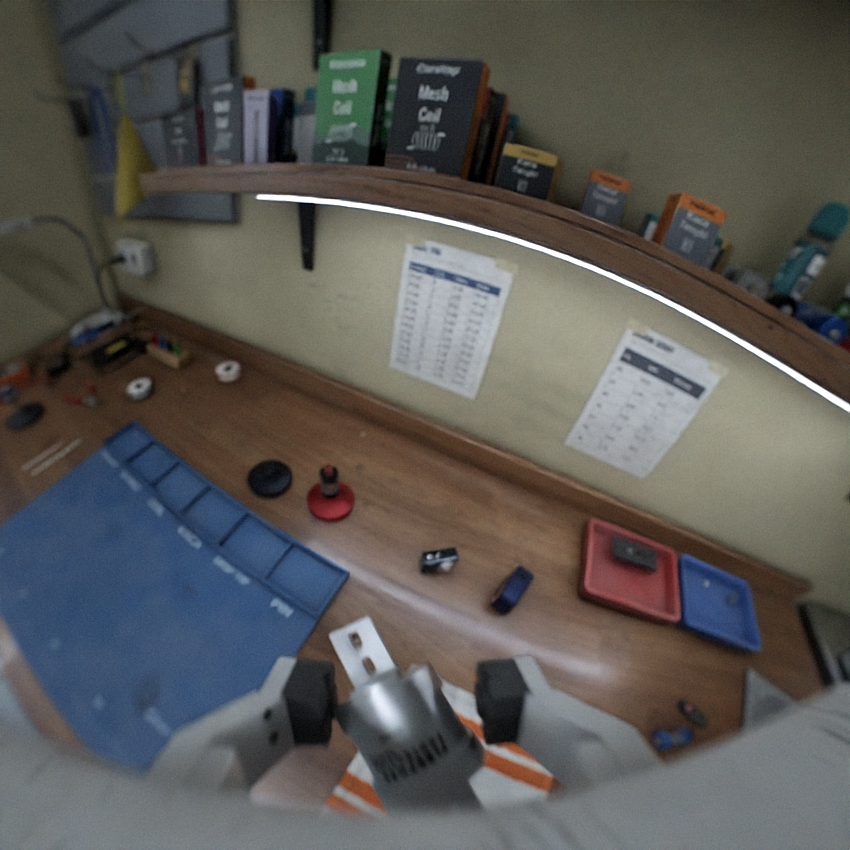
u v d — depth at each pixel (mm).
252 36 268
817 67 119
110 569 304
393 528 448
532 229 171
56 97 394
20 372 481
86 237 623
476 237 360
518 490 534
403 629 347
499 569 423
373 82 161
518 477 531
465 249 375
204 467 459
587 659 334
